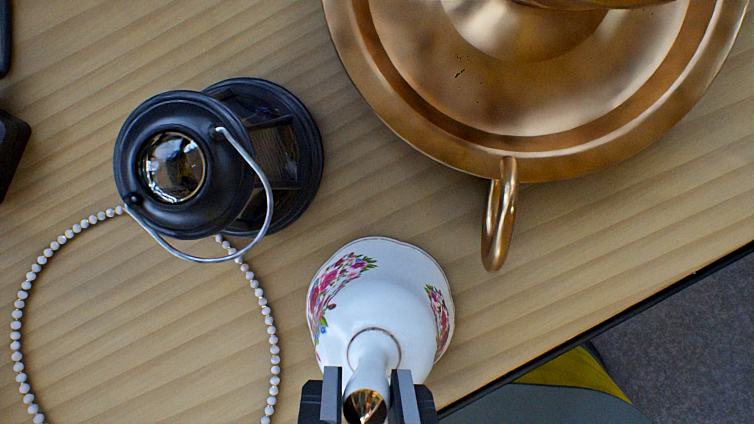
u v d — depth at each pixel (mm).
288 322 346
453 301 340
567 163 297
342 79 332
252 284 340
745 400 1002
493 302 339
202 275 345
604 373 841
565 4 207
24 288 346
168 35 334
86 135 341
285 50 332
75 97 340
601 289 335
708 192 328
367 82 298
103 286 349
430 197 335
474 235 336
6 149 328
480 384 344
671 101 292
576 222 333
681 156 327
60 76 339
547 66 308
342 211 338
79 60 338
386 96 298
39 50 338
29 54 339
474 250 337
